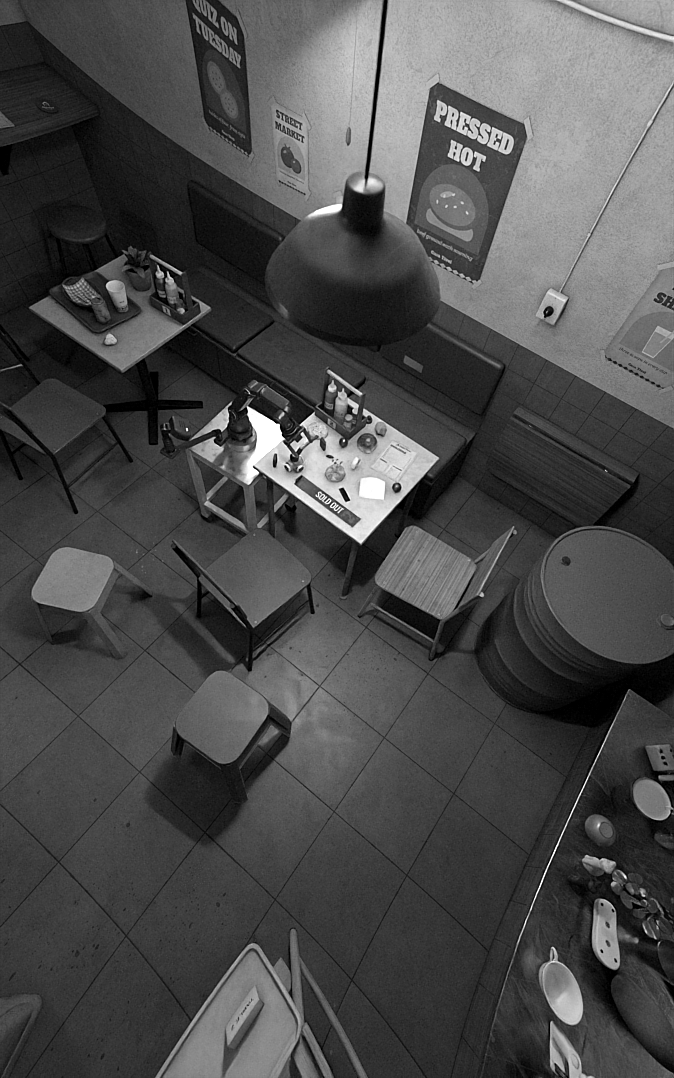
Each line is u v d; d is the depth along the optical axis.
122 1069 2.121
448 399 3.114
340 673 2.818
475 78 2.039
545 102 1.961
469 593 2.315
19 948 2.226
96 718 2.603
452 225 2.407
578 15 1.832
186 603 2.918
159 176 3.336
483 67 2.010
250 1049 1.570
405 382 3.230
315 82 2.392
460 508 3.394
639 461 2.646
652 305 2.148
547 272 2.299
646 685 2.537
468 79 2.052
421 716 2.756
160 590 2.939
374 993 2.238
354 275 0.860
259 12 2.395
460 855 2.481
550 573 2.212
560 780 2.679
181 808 2.459
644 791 1.647
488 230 2.327
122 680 2.697
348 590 3.048
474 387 2.870
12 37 3.254
